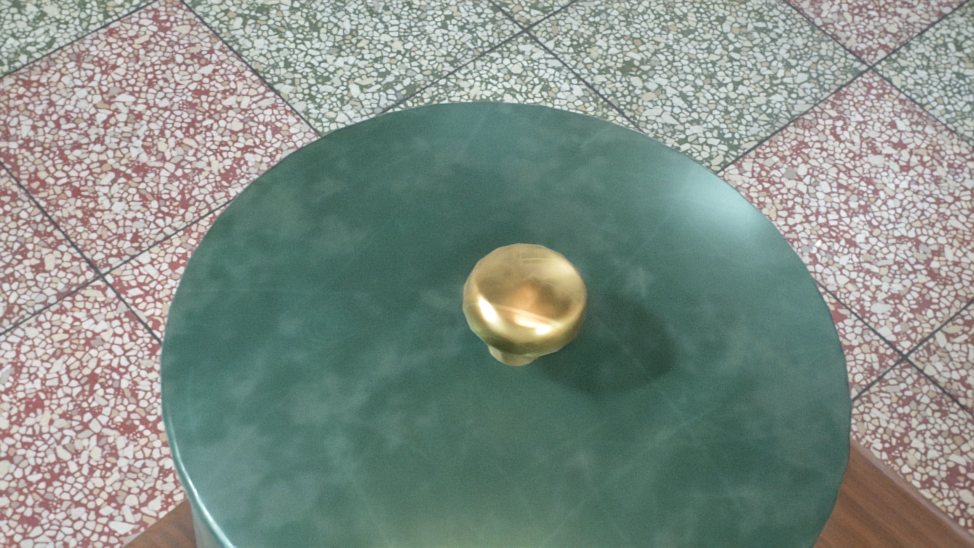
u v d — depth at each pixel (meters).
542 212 0.341
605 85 1.771
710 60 1.810
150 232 1.594
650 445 0.309
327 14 1.796
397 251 0.331
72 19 1.755
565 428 0.309
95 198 1.612
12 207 1.596
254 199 0.341
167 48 1.743
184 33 1.758
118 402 1.475
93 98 1.691
